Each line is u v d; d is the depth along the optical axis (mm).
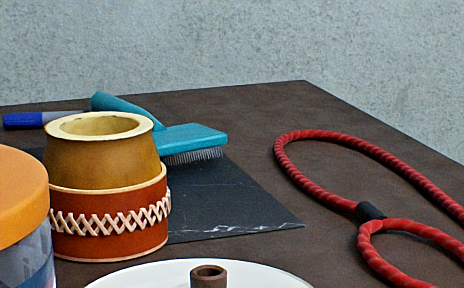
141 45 1217
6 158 380
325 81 1309
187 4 1222
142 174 718
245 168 931
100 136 706
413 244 747
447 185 878
